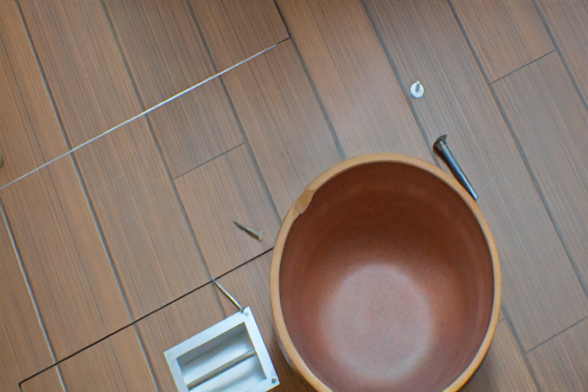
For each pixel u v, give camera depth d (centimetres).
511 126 165.7
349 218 157.7
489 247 148.0
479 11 170.3
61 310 159.2
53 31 169.8
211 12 170.4
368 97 166.9
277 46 169.0
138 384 156.6
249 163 164.5
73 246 161.5
